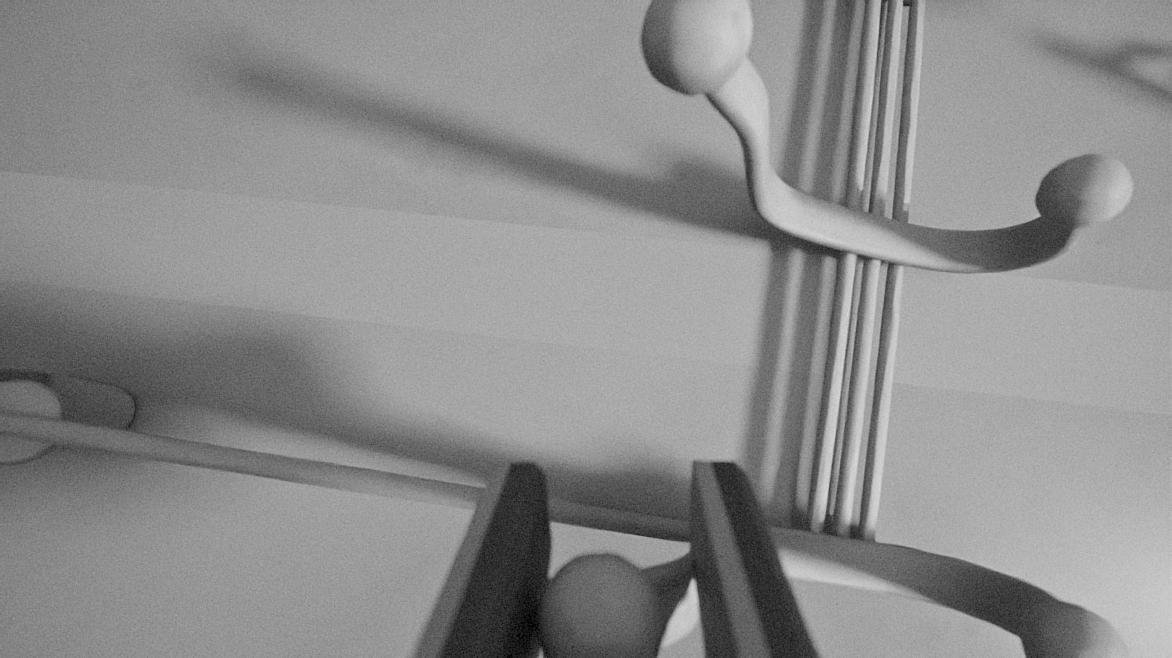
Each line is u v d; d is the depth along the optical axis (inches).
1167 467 6.31
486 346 6.84
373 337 6.91
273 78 7.56
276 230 7.19
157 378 6.93
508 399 6.72
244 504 6.63
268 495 6.64
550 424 6.65
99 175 7.42
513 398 6.72
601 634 2.80
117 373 6.96
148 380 6.93
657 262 6.92
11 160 7.51
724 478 3.41
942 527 6.29
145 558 6.57
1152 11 7.23
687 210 7.03
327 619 6.38
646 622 2.90
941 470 6.39
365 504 6.58
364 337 6.91
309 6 7.72
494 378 6.77
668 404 6.64
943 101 7.14
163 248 7.20
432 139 7.32
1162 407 6.41
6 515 6.72
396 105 7.42
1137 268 6.69
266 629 6.39
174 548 6.58
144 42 7.73
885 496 6.37
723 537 2.88
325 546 6.52
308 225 7.18
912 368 6.59
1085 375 6.50
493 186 7.18
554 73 7.41
